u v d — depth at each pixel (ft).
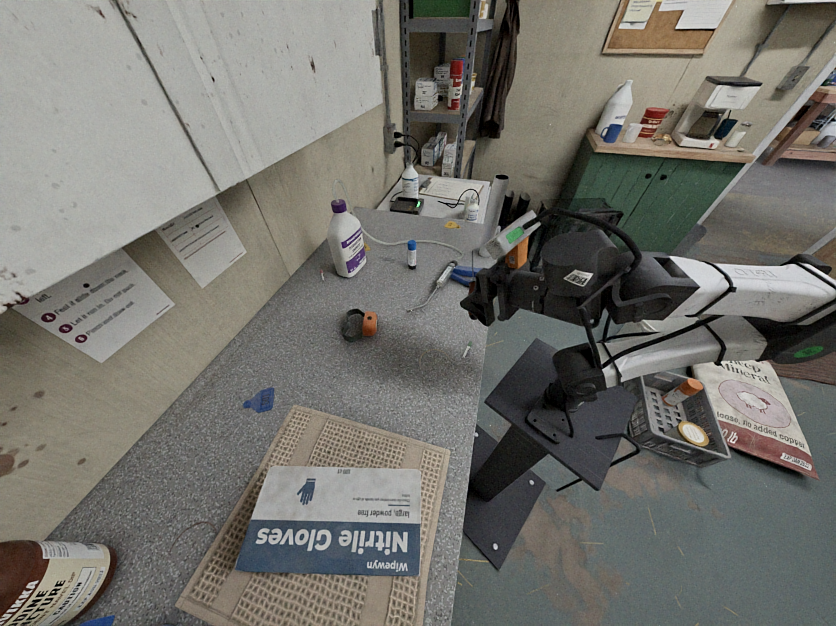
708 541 3.631
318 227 3.074
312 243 3.024
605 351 1.506
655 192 6.386
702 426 4.388
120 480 1.532
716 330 1.304
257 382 1.944
